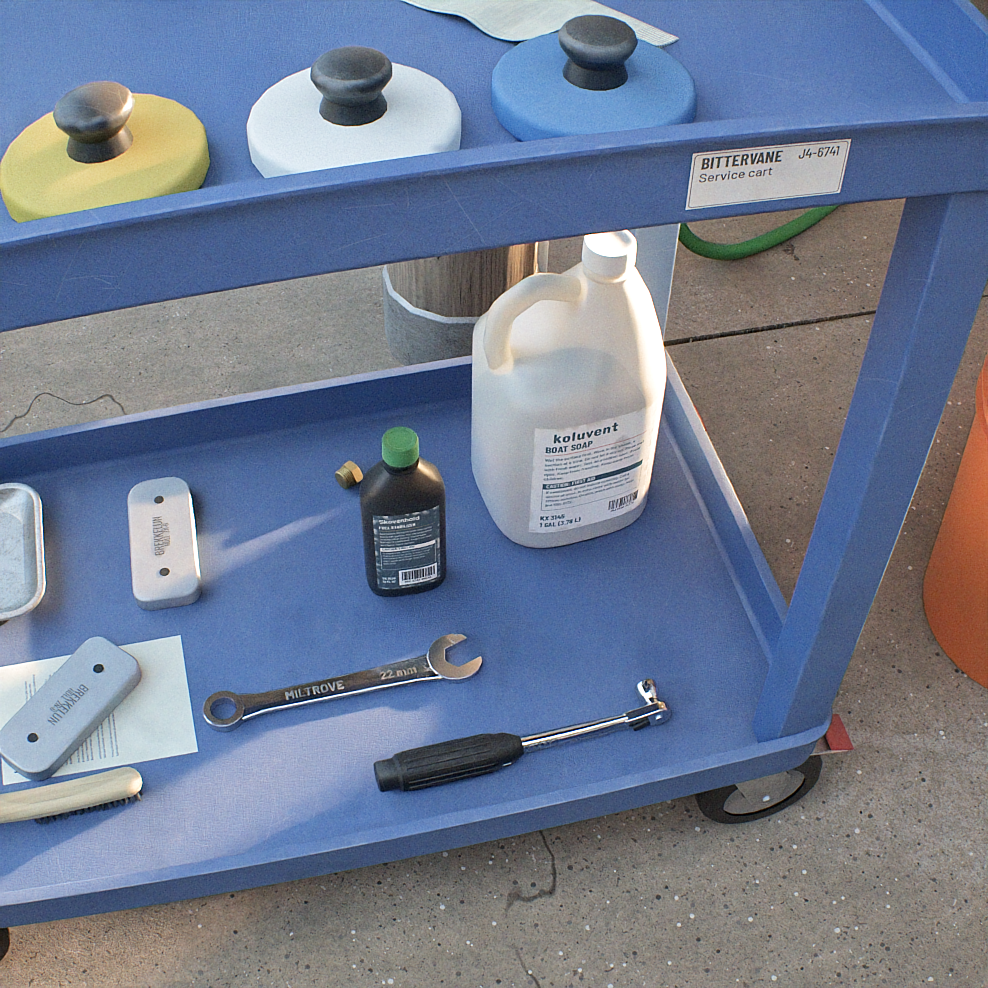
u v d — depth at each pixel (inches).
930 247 29.12
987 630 53.24
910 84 29.72
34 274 23.25
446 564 51.41
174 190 25.44
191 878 41.40
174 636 49.03
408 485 45.95
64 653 48.41
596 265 45.18
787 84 29.39
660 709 46.28
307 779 45.39
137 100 27.15
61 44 30.39
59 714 45.88
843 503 36.37
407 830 42.02
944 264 29.24
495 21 30.46
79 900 40.96
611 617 49.94
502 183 24.45
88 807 44.38
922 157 26.28
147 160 25.63
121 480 53.85
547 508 49.90
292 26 30.66
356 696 47.58
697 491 53.83
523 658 48.73
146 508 52.01
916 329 30.71
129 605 49.89
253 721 46.82
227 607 49.94
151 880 40.58
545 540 51.33
